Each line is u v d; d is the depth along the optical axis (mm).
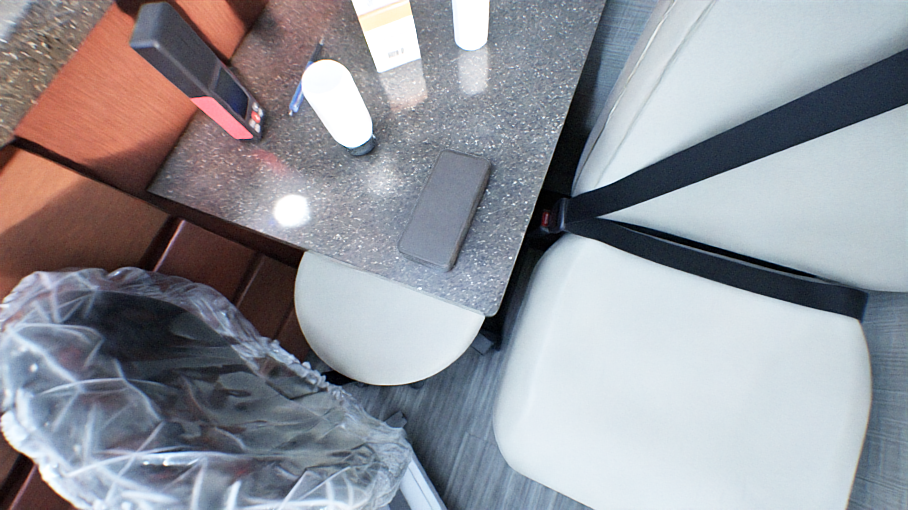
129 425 250
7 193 308
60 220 349
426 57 433
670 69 325
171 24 304
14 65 281
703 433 504
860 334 491
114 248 405
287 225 390
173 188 426
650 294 559
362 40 456
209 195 416
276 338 796
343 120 335
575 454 510
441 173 356
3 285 326
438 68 426
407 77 428
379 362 539
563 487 534
